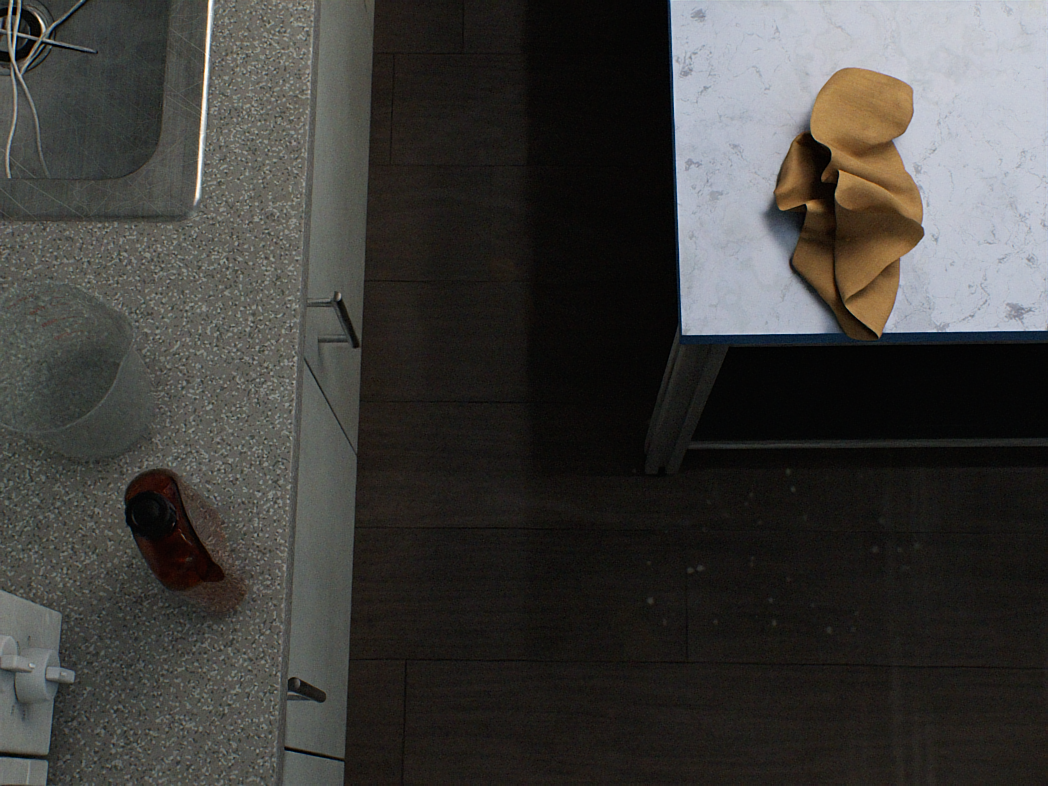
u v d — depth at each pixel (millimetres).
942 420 1987
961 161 1545
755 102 1564
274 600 1263
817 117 1504
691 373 1676
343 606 1942
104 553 1275
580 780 2105
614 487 2209
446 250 2304
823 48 1578
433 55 2387
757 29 1585
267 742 1234
